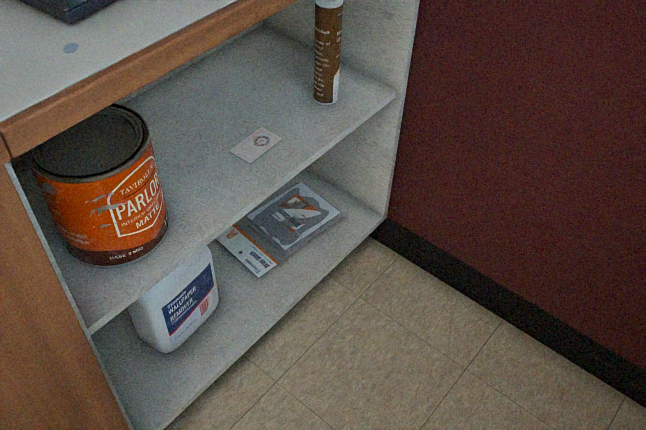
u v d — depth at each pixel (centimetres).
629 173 106.8
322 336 146.0
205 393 135.5
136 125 90.0
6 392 77.2
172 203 105.4
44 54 64.5
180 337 127.1
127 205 88.6
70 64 63.4
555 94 107.6
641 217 110.1
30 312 73.6
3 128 56.3
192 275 120.2
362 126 142.3
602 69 99.6
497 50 110.3
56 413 87.3
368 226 153.8
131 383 123.8
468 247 144.8
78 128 90.1
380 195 152.3
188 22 69.4
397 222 157.2
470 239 142.8
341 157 153.9
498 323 149.5
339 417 132.5
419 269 160.2
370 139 143.0
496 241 137.6
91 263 95.2
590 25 96.9
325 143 116.9
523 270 137.1
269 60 135.3
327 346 144.2
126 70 63.7
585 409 134.9
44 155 86.0
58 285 75.0
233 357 128.3
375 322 148.9
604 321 129.9
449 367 141.1
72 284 93.5
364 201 157.9
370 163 147.9
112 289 93.0
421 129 133.4
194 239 100.1
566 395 137.1
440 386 137.9
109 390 94.9
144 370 125.8
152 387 123.3
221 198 106.5
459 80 119.5
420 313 151.0
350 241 150.4
